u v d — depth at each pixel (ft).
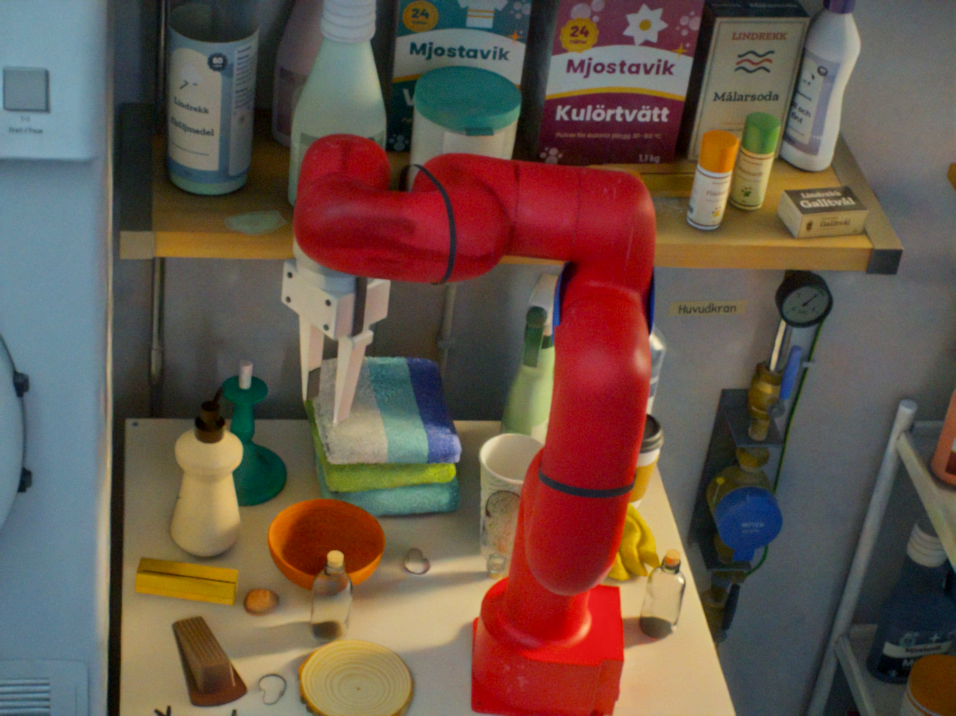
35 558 5.277
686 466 8.225
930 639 8.424
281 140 6.739
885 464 8.183
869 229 6.743
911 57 7.178
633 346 5.276
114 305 7.368
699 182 6.538
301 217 5.175
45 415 4.998
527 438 6.868
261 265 7.348
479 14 6.524
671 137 6.866
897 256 6.681
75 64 4.419
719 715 6.399
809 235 6.651
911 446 7.960
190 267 7.312
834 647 8.787
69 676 5.548
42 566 5.298
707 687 6.495
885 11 7.049
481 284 7.531
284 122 6.690
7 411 4.894
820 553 8.632
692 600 6.826
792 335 7.881
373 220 5.135
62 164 4.573
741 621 8.823
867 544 8.426
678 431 8.104
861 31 7.085
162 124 6.726
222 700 6.183
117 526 8.013
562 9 6.494
